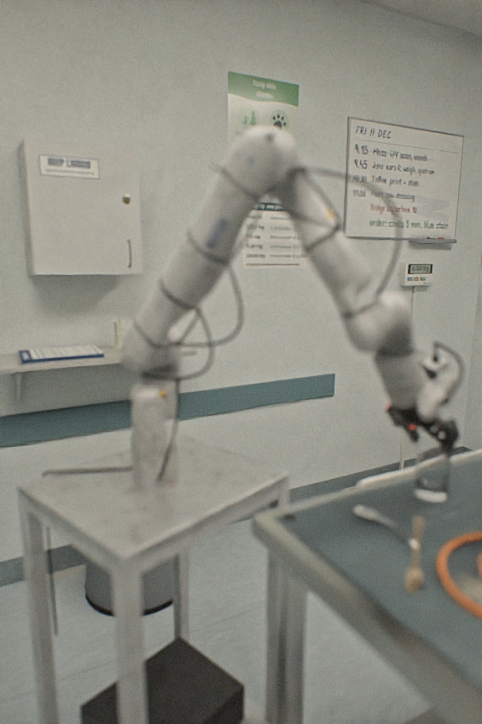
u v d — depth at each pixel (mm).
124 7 1905
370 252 2679
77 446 2125
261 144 730
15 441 1986
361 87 2466
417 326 2945
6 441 1970
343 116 2447
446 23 2601
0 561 2060
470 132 2864
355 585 748
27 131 1828
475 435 3249
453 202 2881
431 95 2681
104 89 1924
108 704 1160
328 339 2652
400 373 840
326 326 2631
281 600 958
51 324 1987
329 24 2322
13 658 1705
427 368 899
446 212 2869
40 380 2006
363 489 1058
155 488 1030
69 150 1708
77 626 1853
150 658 1293
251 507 1026
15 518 2058
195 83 2082
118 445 2210
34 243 1709
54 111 1857
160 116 2040
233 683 1218
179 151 2102
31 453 2041
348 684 1606
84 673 1645
